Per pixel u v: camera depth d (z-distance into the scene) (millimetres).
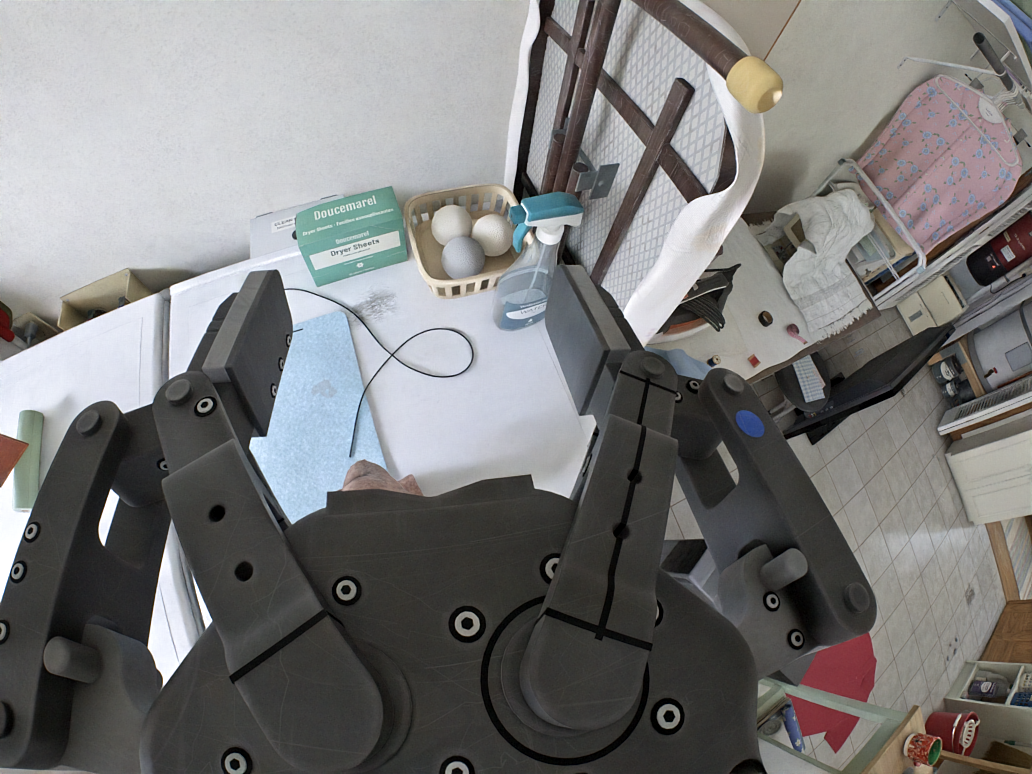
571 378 103
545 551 51
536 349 659
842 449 1878
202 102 434
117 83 328
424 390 596
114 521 53
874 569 1628
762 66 201
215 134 492
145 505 57
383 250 626
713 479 87
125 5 254
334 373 574
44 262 453
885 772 556
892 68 846
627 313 503
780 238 1268
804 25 665
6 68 196
